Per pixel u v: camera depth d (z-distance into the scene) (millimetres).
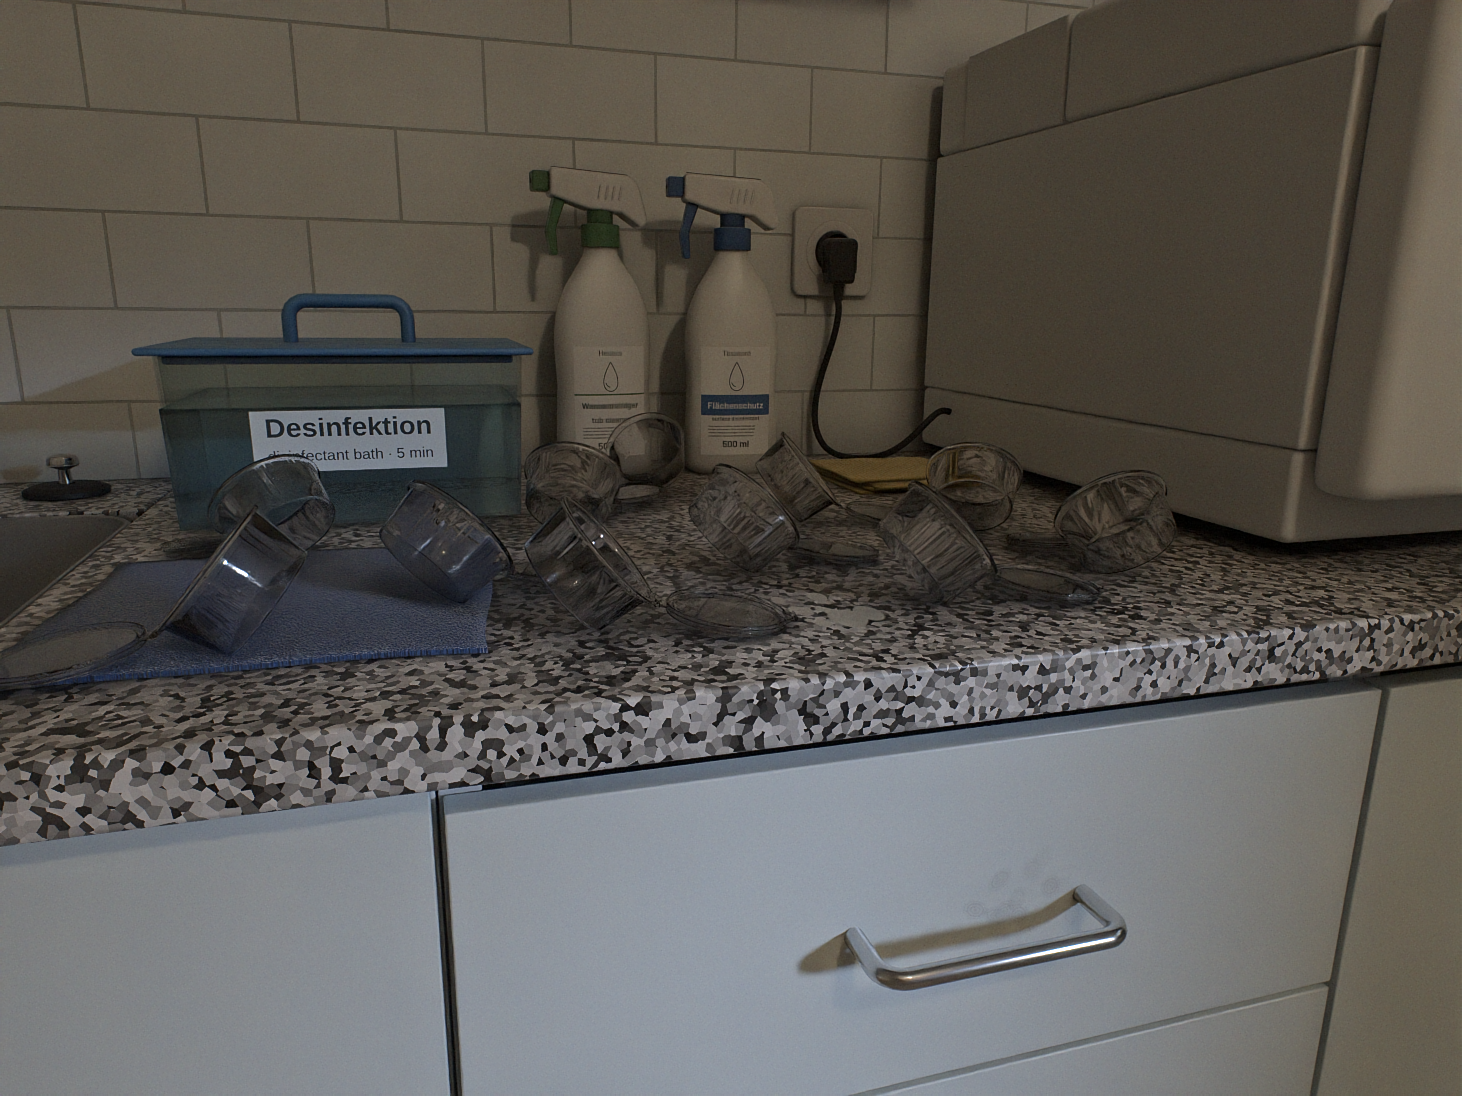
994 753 479
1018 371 864
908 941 490
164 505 744
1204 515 669
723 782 438
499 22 849
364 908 402
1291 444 599
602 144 897
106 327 816
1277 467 610
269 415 644
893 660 439
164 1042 390
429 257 876
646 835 433
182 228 815
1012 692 449
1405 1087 639
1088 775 500
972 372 935
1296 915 570
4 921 362
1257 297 616
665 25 889
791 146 948
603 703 391
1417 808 580
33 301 797
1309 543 667
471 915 417
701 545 642
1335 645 502
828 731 425
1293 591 554
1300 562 617
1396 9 525
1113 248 738
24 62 759
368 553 600
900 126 975
